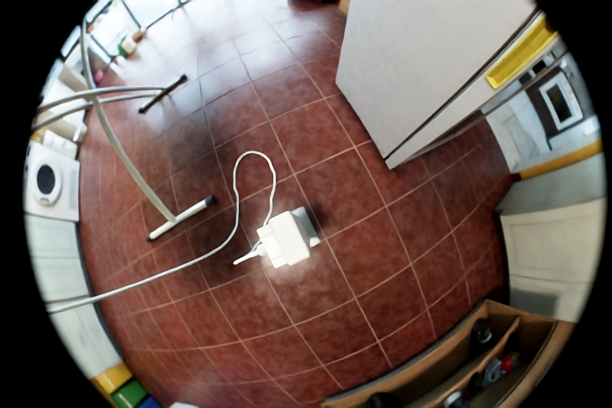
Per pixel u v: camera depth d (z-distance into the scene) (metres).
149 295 0.542
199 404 0.415
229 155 0.655
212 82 0.710
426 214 0.646
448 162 0.685
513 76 0.107
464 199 0.662
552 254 0.236
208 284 0.577
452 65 0.211
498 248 0.632
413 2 0.175
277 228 0.308
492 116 0.765
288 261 0.301
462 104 0.242
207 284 0.578
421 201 0.653
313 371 0.531
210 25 0.811
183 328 0.532
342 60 0.550
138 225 0.592
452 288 0.601
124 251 0.564
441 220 0.644
